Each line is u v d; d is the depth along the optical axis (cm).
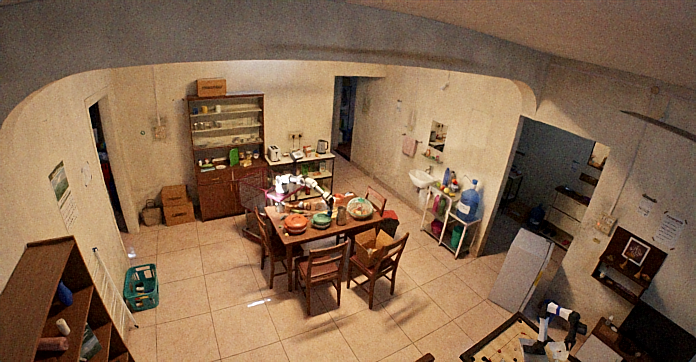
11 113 96.8
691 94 153.7
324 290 338.3
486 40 211.8
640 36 75.7
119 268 274.7
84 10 95.7
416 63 189.4
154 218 417.5
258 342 266.7
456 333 286.9
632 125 205.4
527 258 283.7
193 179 445.9
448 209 402.1
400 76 499.1
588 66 233.3
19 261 104.7
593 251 252.4
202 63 383.9
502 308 317.4
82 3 94.0
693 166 160.2
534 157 485.8
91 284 139.7
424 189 489.3
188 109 373.3
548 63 269.7
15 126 115.1
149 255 358.5
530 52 246.4
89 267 196.4
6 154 105.5
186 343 253.4
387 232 406.1
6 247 97.5
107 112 317.7
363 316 306.5
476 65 217.3
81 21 96.8
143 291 300.5
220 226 435.8
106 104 313.5
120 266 279.7
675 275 176.7
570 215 406.5
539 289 344.5
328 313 307.7
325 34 153.3
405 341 278.5
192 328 270.2
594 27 88.6
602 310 242.8
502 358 182.3
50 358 90.8
